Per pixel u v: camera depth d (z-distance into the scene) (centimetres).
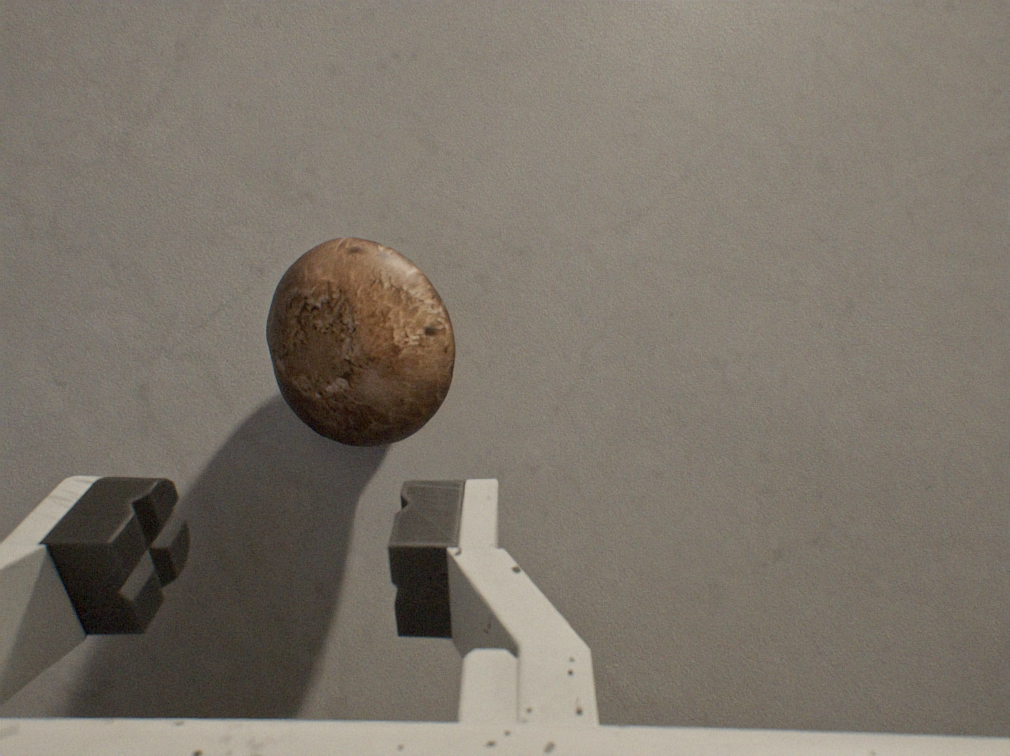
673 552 17.5
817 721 17.0
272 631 16.4
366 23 19.6
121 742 5.7
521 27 20.0
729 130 19.9
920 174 20.1
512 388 18.0
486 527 9.2
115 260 17.8
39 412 16.9
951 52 20.9
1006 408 18.9
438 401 15.3
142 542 9.8
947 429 18.7
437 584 9.2
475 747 5.6
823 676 17.2
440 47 19.7
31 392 17.0
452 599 9.2
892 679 17.3
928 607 17.7
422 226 18.6
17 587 8.8
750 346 18.7
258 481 17.0
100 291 17.6
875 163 20.0
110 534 9.2
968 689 17.4
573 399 18.0
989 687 17.4
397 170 18.9
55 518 9.4
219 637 16.3
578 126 19.5
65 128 18.4
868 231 19.6
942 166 20.2
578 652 7.2
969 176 20.2
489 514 9.4
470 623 8.7
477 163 19.1
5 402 16.9
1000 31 21.2
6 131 18.2
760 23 20.6
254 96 19.0
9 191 17.9
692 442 18.0
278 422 17.3
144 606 9.9
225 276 17.9
